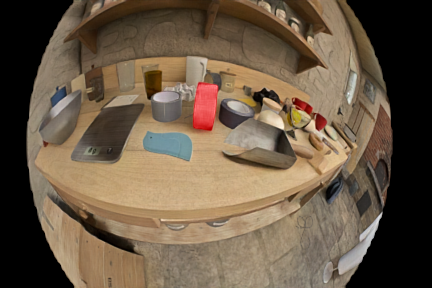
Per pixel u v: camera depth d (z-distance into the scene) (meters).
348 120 1.424
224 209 0.195
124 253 0.363
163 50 0.553
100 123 0.248
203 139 0.304
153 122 0.326
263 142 0.311
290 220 0.964
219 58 0.645
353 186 1.039
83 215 0.139
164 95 0.369
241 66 0.660
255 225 0.764
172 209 0.168
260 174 0.247
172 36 0.516
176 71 0.620
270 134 0.306
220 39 0.570
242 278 0.577
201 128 0.304
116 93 0.474
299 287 0.352
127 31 0.406
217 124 0.366
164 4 0.333
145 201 0.165
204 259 0.694
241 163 0.264
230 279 0.575
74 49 0.212
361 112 0.872
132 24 0.395
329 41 0.468
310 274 0.412
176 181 0.206
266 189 0.220
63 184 0.098
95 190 0.141
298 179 0.247
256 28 0.536
